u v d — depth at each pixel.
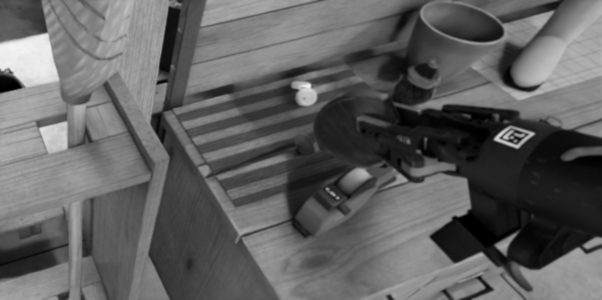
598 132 0.929
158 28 0.826
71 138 0.619
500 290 1.339
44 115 0.635
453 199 0.836
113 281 0.975
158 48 0.863
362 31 1.038
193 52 0.907
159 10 0.796
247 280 0.856
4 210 0.534
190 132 0.960
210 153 0.921
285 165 0.895
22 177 0.565
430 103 0.998
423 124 0.490
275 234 0.801
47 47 2.174
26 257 1.460
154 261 1.406
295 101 1.010
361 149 0.544
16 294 1.103
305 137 0.885
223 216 0.847
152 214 0.647
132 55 0.855
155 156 0.556
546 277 1.360
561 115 0.963
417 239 0.786
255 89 1.040
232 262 0.898
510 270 0.428
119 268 0.885
